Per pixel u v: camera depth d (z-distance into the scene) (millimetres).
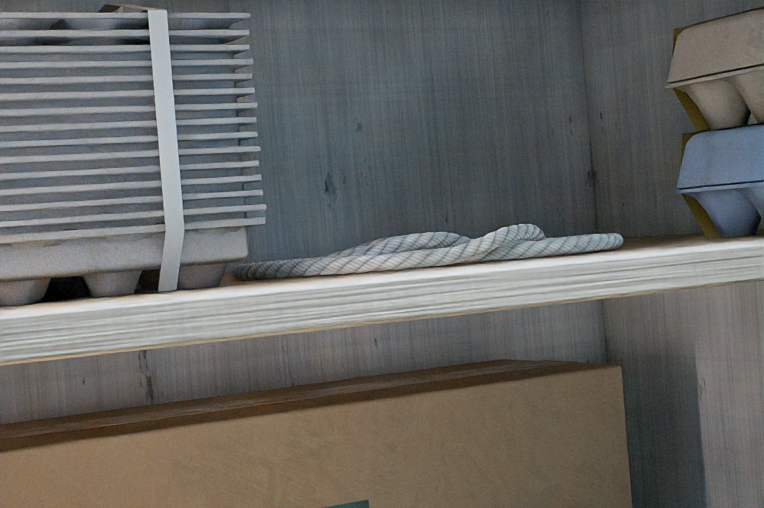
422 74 1388
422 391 1171
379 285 735
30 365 1214
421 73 1387
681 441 1390
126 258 801
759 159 1013
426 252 870
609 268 798
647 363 1422
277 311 710
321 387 1266
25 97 770
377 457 1147
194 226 813
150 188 808
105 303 702
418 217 1381
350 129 1352
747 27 1012
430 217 1387
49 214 781
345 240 1347
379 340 1359
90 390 1236
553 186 1450
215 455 1085
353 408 1139
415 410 1164
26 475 1020
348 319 727
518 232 902
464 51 1409
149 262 807
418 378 1272
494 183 1420
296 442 1115
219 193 822
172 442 1070
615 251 923
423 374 1309
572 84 1464
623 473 1256
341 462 1132
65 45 784
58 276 786
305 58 1334
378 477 1147
